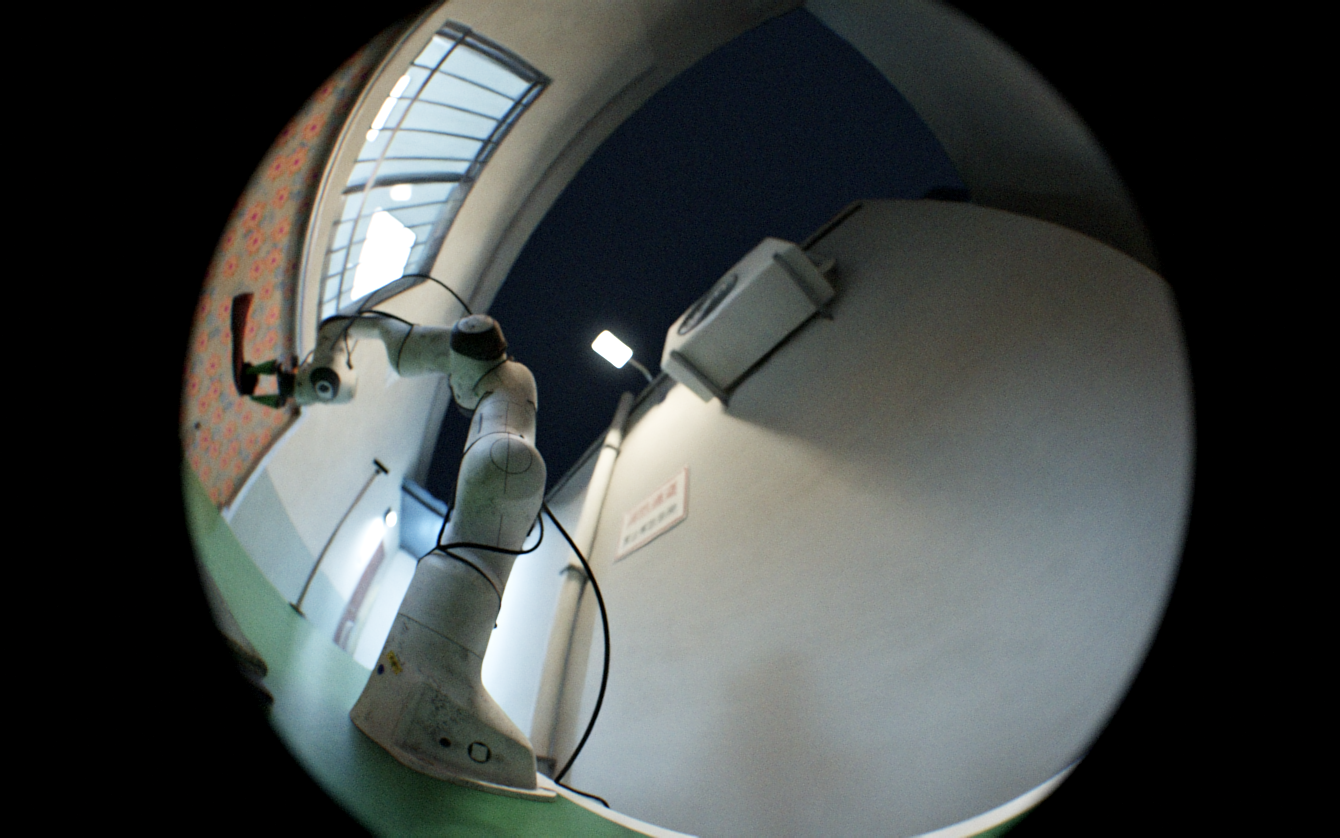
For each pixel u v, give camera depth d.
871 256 1.238
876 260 1.186
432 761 0.102
